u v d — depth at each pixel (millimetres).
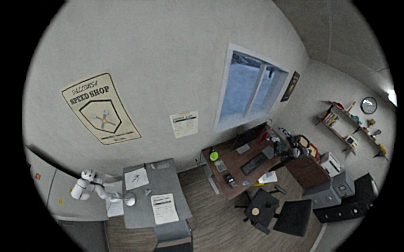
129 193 489
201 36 329
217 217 824
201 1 193
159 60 332
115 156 542
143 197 515
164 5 162
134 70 302
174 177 760
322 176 670
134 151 622
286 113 1736
